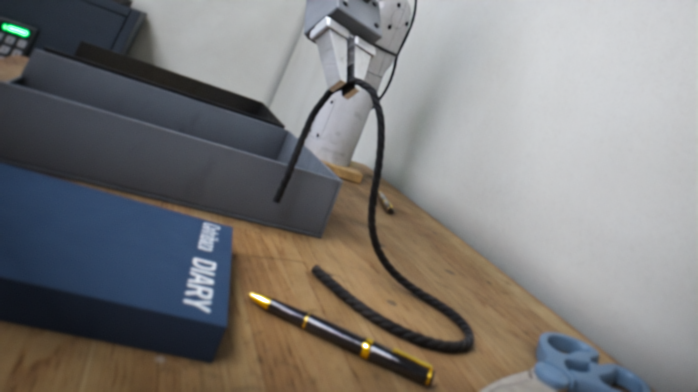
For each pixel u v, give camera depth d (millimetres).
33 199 320
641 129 594
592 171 629
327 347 315
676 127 558
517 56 860
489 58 930
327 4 527
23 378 205
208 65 2200
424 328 397
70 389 208
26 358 216
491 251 721
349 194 775
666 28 623
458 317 428
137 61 930
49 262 258
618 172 597
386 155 1120
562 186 660
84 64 684
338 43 501
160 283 278
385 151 1132
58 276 249
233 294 336
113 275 269
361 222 639
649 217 541
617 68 663
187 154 463
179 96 688
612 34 695
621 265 546
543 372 369
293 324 327
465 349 379
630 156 592
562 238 626
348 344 319
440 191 888
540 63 800
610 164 611
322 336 322
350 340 320
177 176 459
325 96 492
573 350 461
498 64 898
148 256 303
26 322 235
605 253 568
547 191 678
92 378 218
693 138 536
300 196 508
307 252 464
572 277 591
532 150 735
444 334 400
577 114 690
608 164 614
